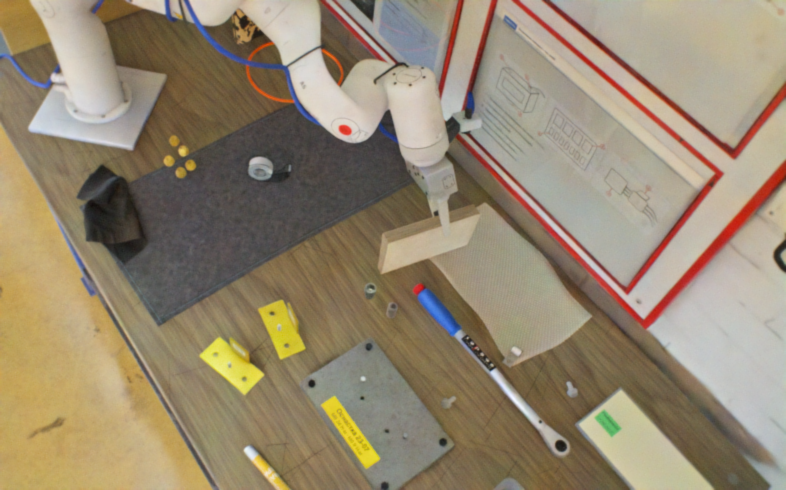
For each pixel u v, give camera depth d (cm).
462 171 142.1
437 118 104.4
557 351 121.8
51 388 194.9
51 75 140.8
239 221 129.6
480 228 134.6
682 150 99.5
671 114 98.2
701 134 95.7
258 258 125.7
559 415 115.4
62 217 126.9
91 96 134.2
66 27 120.2
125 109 139.8
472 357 119.6
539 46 112.5
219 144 139.2
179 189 132.3
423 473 108.0
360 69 105.4
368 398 112.1
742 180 93.8
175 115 142.8
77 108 138.5
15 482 180.7
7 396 192.5
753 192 93.3
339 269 126.6
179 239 126.3
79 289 212.3
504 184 137.7
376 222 133.0
